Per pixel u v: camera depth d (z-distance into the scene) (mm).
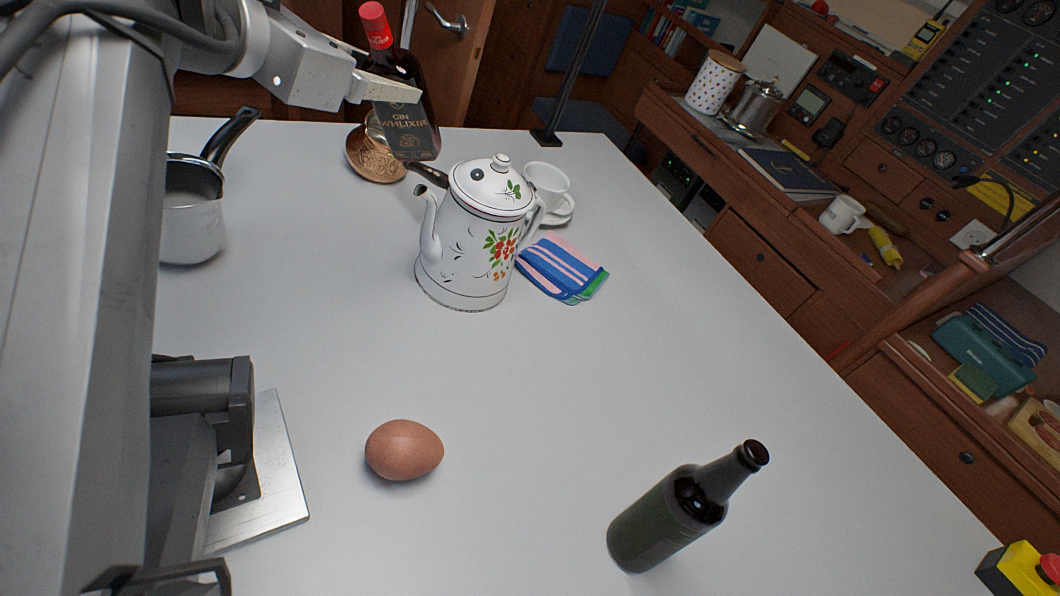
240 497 437
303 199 737
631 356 741
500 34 2375
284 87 313
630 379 708
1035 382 1105
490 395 610
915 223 1565
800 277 1419
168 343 520
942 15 1584
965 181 1256
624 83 2332
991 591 660
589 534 531
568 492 556
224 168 726
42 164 139
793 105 1790
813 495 674
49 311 125
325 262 668
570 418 627
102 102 154
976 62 1388
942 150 1479
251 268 621
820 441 752
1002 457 886
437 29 1106
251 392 351
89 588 111
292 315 594
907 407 1008
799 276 1421
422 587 446
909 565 647
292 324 586
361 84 356
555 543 512
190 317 549
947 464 968
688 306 877
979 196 1430
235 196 695
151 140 162
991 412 957
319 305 617
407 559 457
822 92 1713
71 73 154
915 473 774
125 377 130
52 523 108
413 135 506
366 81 358
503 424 588
